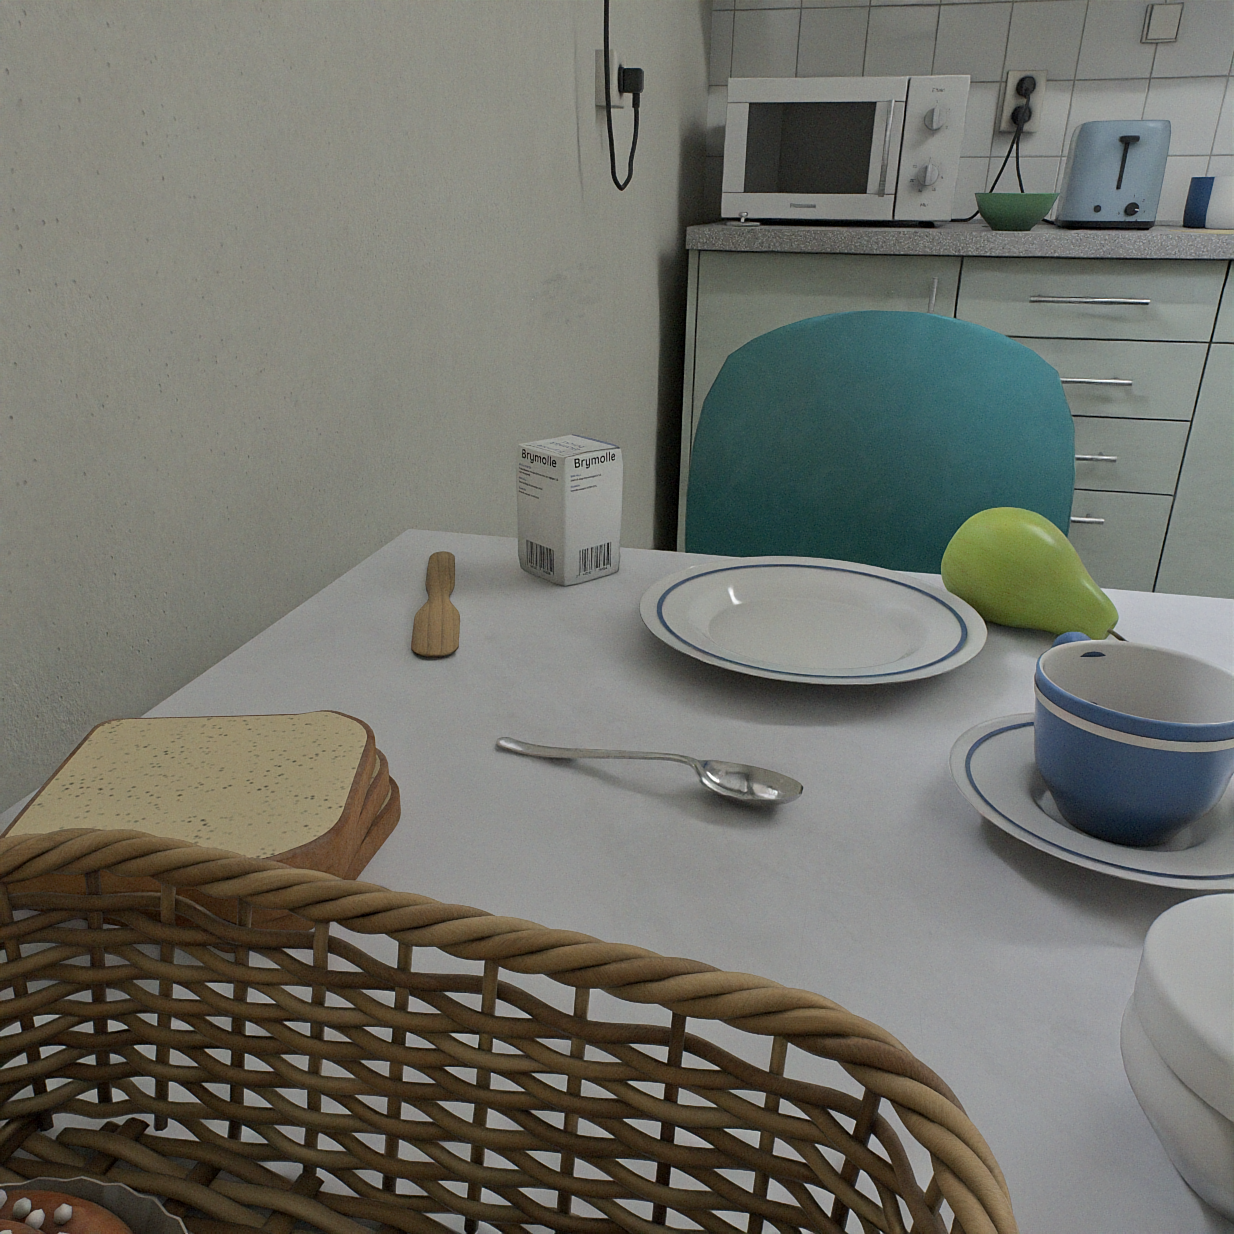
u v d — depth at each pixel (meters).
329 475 0.869
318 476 0.851
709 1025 0.321
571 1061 0.237
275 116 0.746
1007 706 0.526
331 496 0.876
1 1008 0.270
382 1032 0.317
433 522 1.097
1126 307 1.979
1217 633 0.619
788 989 0.222
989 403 1.003
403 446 1.006
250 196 0.725
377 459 0.953
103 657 0.624
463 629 0.606
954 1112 0.194
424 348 1.032
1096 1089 0.303
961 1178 0.184
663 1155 0.232
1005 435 1.001
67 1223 0.220
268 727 0.418
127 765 0.389
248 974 0.262
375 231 0.908
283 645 0.581
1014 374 0.993
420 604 0.641
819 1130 0.221
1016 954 0.355
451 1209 0.253
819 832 0.419
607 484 0.669
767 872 0.394
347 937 0.356
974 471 1.015
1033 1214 0.266
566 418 1.564
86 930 0.274
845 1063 0.214
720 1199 0.233
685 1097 0.296
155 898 0.273
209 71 0.671
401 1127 0.254
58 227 0.560
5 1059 0.274
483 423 1.216
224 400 0.716
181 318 0.664
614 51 1.521
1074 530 2.142
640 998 0.228
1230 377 1.984
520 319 1.311
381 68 0.893
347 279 0.868
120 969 0.276
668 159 2.124
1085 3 2.299
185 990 0.333
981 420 1.007
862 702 0.527
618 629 0.610
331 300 0.845
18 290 0.538
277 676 0.544
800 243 2.025
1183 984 0.261
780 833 0.418
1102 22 2.304
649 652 0.580
